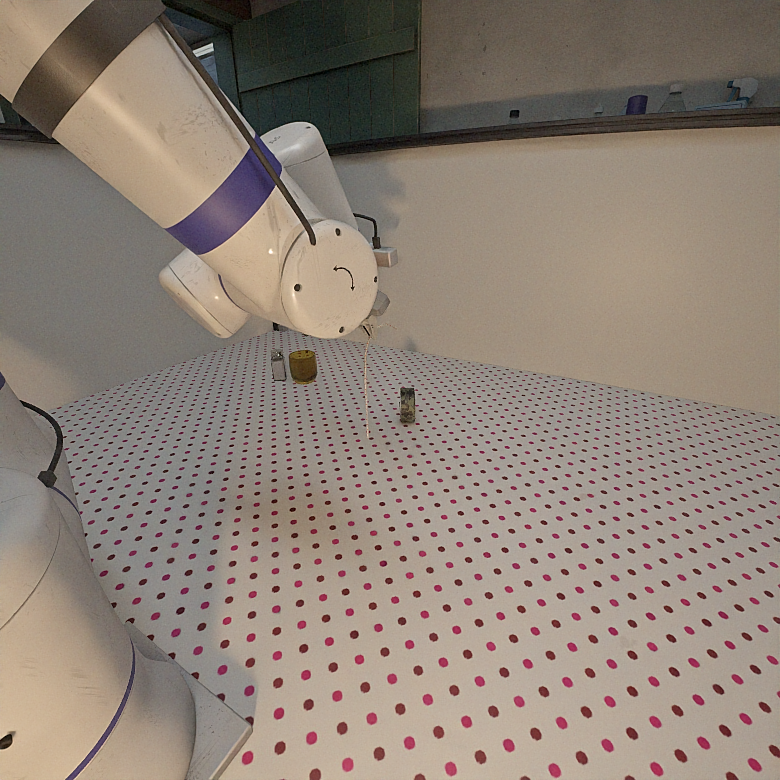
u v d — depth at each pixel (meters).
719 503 0.627
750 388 0.909
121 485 0.685
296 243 0.280
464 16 1.341
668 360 0.976
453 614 0.460
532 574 0.510
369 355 1.316
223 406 0.974
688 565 0.515
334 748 0.338
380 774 0.321
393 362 1.252
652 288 0.933
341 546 0.559
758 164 0.750
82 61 0.174
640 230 0.898
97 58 0.176
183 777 0.301
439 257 1.170
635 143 0.838
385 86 1.456
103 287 1.014
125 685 0.270
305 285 0.290
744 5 0.989
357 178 1.197
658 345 0.975
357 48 1.432
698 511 0.611
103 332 1.038
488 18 1.308
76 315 0.971
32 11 0.157
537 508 0.627
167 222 0.250
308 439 0.828
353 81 1.509
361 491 0.671
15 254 0.835
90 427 0.879
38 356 0.916
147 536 0.574
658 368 0.995
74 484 0.687
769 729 0.337
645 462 0.738
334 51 1.480
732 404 0.941
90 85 0.182
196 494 0.664
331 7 1.435
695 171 0.806
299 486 0.684
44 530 0.214
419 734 0.348
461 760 0.329
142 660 0.316
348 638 0.434
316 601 0.477
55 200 0.879
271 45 1.622
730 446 0.783
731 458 0.744
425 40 1.436
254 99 1.772
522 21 1.264
